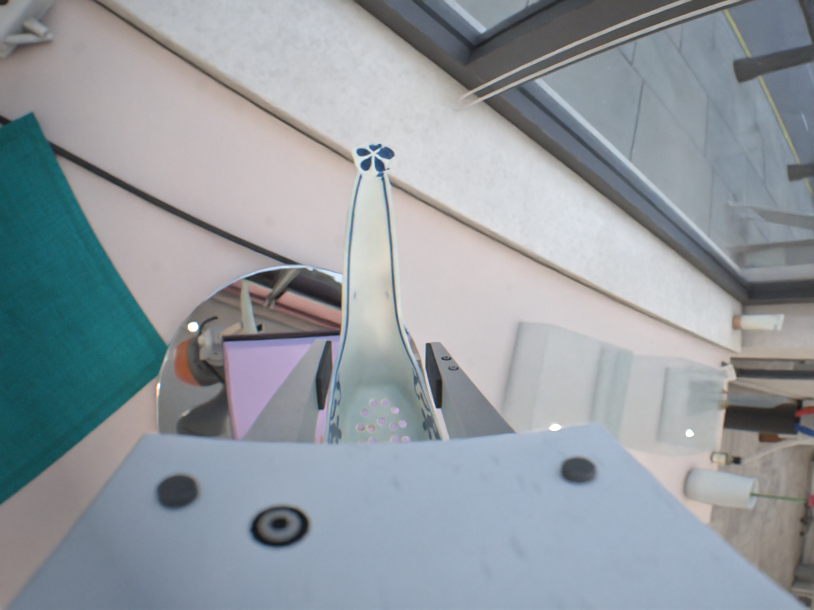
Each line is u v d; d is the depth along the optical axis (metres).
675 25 0.369
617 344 0.732
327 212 0.364
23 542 0.101
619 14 0.368
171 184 0.243
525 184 0.566
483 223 0.501
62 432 0.142
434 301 0.454
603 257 0.692
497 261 0.539
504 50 0.432
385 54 0.407
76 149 0.176
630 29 0.383
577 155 0.621
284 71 0.315
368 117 0.388
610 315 0.725
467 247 0.502
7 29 0.119
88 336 0.172
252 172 0.305
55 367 0.148
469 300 0.494
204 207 0.266
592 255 0.669
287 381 0.096
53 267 0.157
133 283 0.209
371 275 0.135
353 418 0.129
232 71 0.274
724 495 0.813
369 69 0.391
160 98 0.234
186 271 0.248
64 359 0.154
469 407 0.107
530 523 0.050
